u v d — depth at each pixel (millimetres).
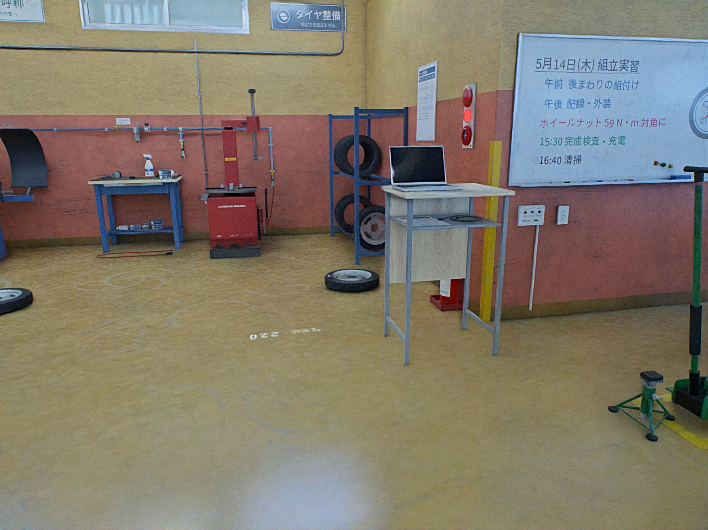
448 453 1965
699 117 3284
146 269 4766
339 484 1796
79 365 2759
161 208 5962
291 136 6064
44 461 1939
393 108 5047
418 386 2493
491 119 3060
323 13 5787
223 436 2091
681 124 3269
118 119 5626
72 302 3824
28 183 5462
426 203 2952
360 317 3450
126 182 5305
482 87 3153
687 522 1605
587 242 3357
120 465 1911
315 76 5949
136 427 2162
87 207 5790
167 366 2737
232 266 4848
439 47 3792
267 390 2467
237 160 5572
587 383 2507
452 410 2272
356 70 6029
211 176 5989
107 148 5678
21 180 5460
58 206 5724
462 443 2028
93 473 1867
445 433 2097
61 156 5601
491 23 2993
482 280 3304
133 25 5476
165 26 5542
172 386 2516
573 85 3045
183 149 5799
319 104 6040
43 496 1749
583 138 3149
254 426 2161
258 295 3951
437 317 3437
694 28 3128
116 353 2908
